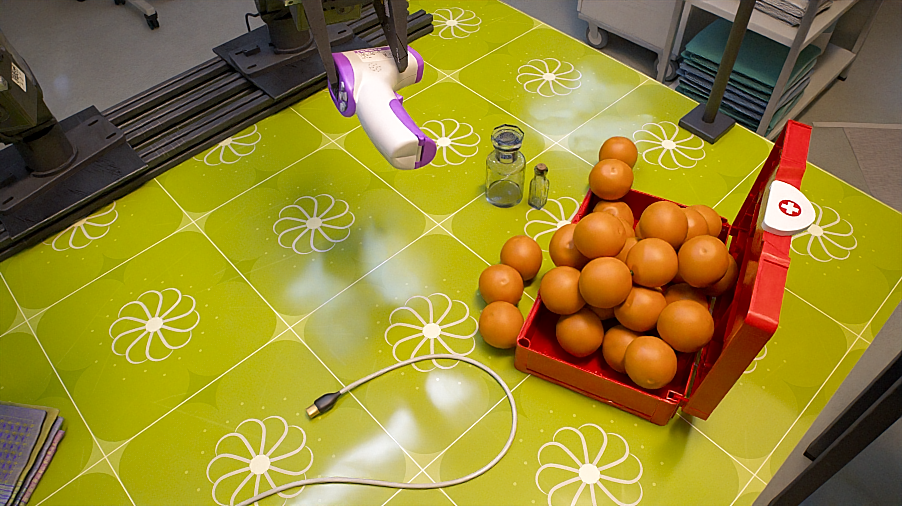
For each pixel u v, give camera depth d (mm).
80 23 2742
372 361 694
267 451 630
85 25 2729
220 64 1002
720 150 898
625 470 612
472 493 601
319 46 533
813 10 1575
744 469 609
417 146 506
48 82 2464
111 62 2537
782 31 1705
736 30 804
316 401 651
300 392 671
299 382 679
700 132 909
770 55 1945
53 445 627
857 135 2170
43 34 2696
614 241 628
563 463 618
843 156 2104
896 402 954
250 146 921
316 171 885
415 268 774
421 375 682
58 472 617
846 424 1308
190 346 709
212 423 650
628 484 603
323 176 878
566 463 618
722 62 845
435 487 603
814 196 838
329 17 634
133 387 677
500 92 990
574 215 824
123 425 649
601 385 635
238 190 864
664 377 596
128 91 2407
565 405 656
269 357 699
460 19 1127
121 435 642
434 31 1103
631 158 836
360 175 878
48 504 597
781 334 704
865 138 2159
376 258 784
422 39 1088
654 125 934
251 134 938
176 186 872
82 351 707
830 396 655
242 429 646
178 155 894
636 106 963
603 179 743
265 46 1003
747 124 2019
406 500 598
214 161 903
